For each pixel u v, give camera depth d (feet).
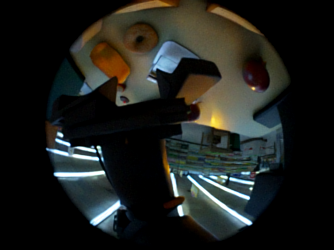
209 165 17.706
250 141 8.833
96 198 4.559
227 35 0.272
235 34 0.231
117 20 0.203
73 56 0.339
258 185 0.438
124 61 0.669
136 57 0.628
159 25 0.322
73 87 0.652
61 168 3.289
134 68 0.765
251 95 0.663
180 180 28.335
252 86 0.383
